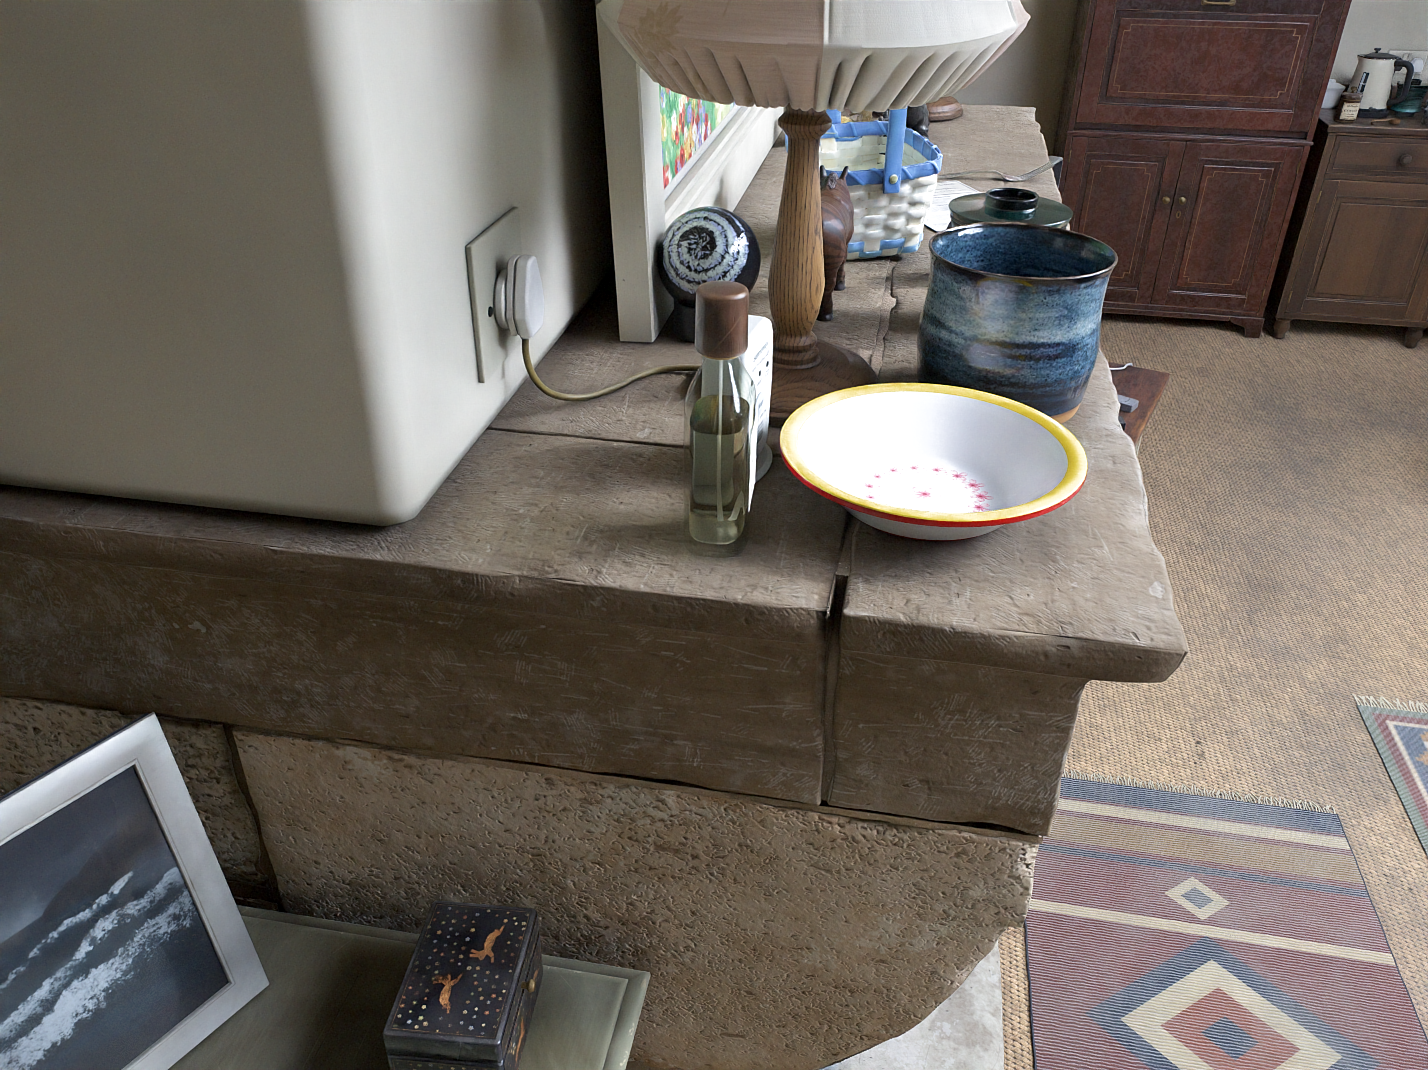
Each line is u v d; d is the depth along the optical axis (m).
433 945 0.906
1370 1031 2.048
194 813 0.890
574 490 0.863
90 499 0.842
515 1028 0.880
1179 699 2.836
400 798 0.963
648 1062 1.113
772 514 0.837
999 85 5.027
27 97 0.678
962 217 1.082
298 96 0.648
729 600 0.743
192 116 0.665
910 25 0.740
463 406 0.861
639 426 0.959
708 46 0.749
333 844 1.015
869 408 0.907
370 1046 0.919
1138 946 2.195
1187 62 4.446
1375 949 2.200
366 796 0.970
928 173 1.278
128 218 0.706
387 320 0.727
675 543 0.801
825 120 0.893
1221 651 3.007
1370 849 2.423
